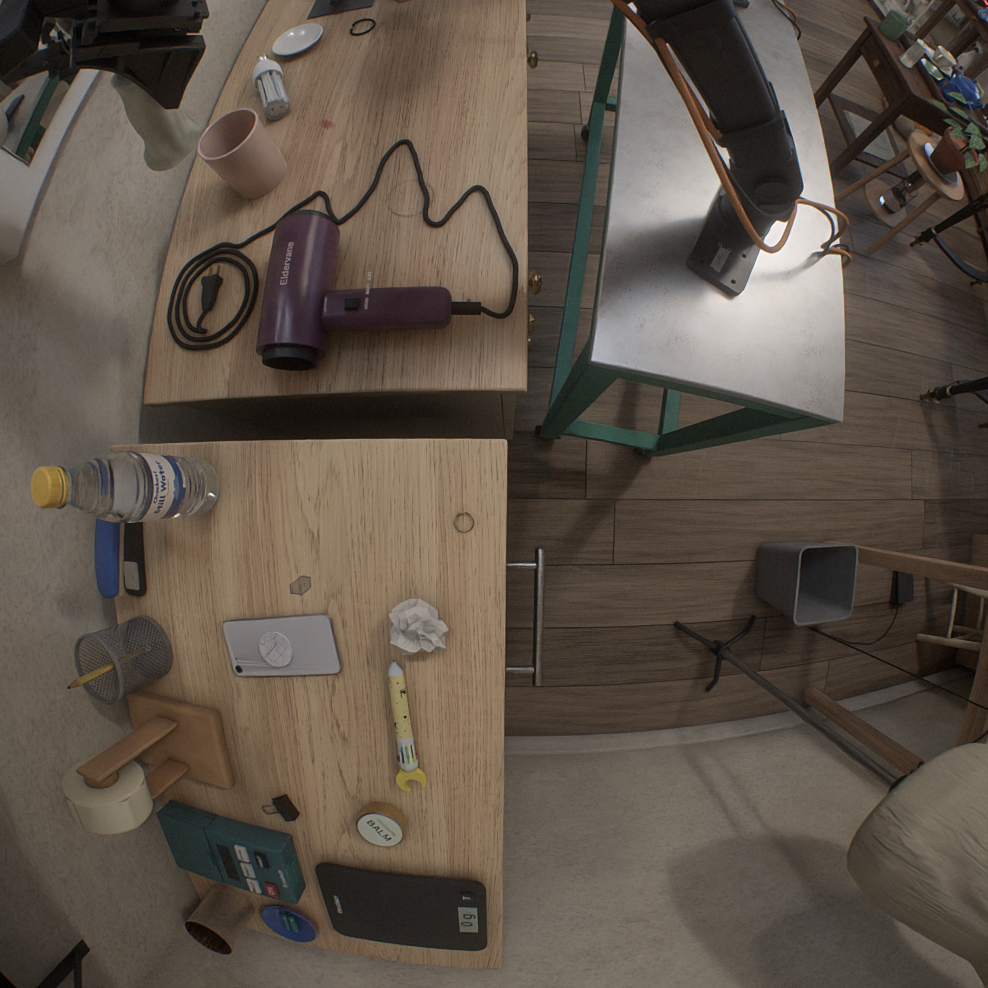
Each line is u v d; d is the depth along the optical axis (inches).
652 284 17.30
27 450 13.07
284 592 17.27
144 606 17.27
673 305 17.30
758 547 48.77
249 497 17.27
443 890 16.56
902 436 48.77
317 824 17.27
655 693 48.77
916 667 48.77
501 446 17.27
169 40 6.20
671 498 48.77
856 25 48.77
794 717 46.80
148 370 18.85
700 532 48.77
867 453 48.77
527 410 48.77
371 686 17.27
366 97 18.85
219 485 17.27
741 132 10.54
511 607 48.77
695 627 48.77
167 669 16.91
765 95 9.01
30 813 9.38
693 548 48.77
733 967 15.55
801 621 39.38
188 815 16.38
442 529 17.27
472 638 17.27
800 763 37.45
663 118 17.30
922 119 29.77
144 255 19.26
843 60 34.76
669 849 28.60
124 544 16.96
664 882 24.87
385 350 18.85
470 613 17.27
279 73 17.89
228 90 18.85
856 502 48.77
